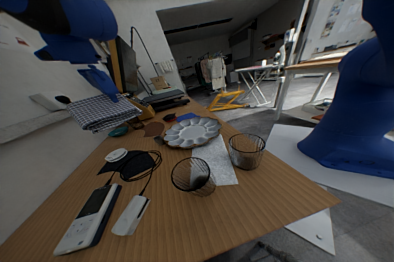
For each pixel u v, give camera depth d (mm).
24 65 397
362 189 250
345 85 238
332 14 2432
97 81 268
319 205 161
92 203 218
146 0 1633
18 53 397
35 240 202
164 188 241
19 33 432
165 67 2179
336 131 266
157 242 163
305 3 1037
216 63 2824
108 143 518
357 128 236
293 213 160
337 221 575
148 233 175
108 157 380
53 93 406
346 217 580
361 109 219
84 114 312
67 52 244
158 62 2103
